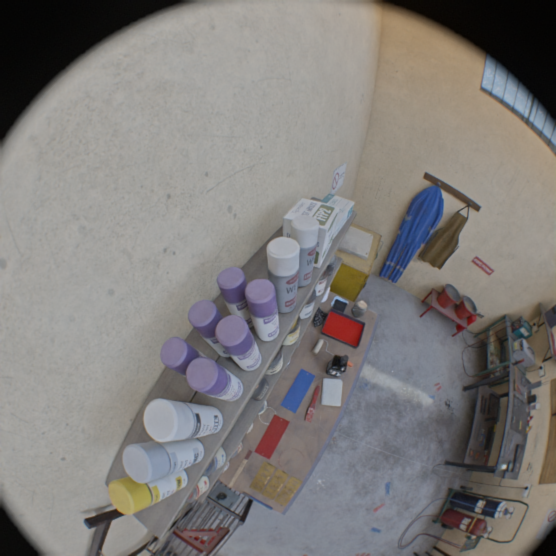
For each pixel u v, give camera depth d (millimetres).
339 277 1451
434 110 533
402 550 842
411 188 1326
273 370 693
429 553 651
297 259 349
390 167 1271
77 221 125
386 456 1511
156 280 317
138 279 276
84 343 203
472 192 919
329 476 1459
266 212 555
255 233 564
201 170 270
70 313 165
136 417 367
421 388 1821
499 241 1025
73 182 89
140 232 236
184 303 425
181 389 410
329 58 205
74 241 135
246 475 860
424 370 1917
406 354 2018
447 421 1600
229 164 316
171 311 394
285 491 816
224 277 337
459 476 1217
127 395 333
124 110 76
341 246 1344
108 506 254
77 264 153
